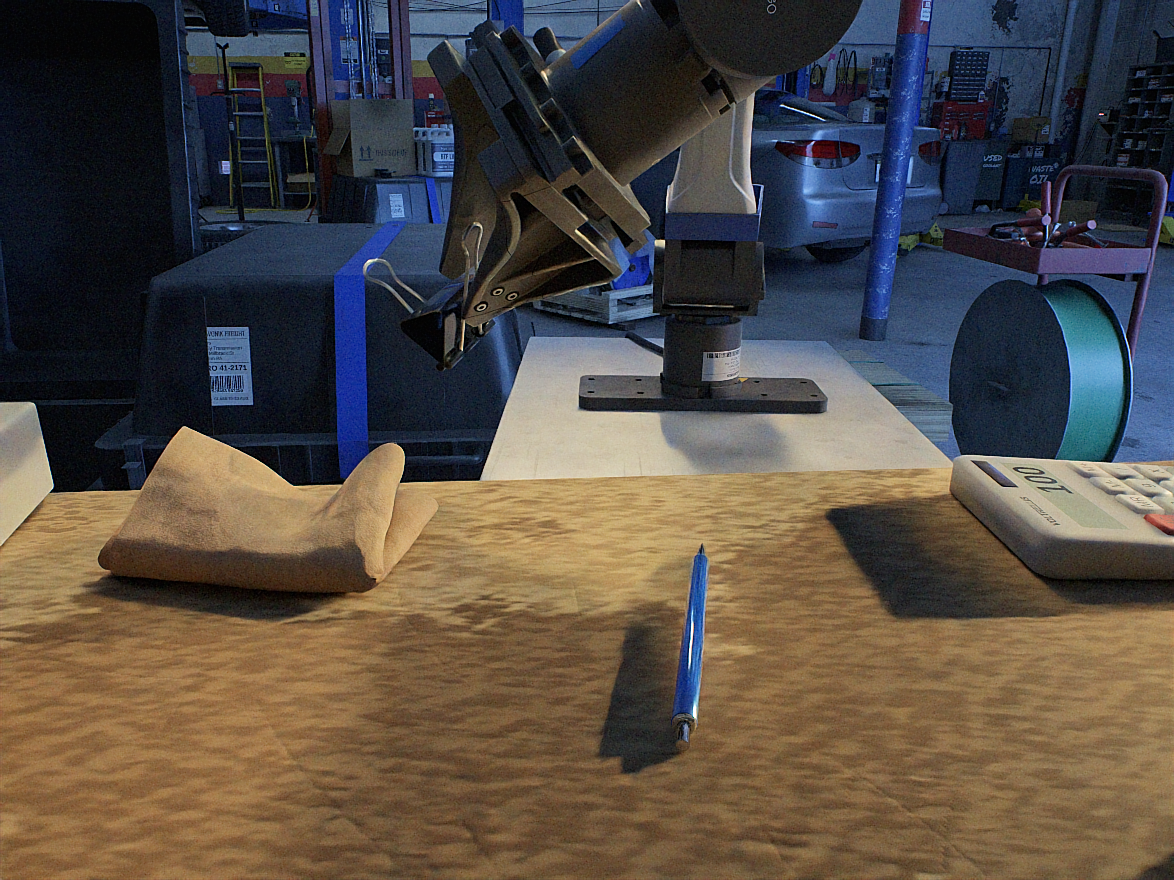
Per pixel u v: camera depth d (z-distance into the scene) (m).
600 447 0.639
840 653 0.315
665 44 0.340
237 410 1.505
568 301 5.252
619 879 0.219
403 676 0.299
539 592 0.354
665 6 0.348
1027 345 2.333
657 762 0.260
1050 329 2.236
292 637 0.321
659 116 0.352
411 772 0.255
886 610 0.344
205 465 0.383
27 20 2.444
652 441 0.653
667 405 0.723
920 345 4.815
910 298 6.165
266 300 1.485
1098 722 0.280
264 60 11.917
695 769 0.257
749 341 0.964
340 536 0.345
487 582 0.361
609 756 0.262
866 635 0.327
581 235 0.377
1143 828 0.237
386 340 1.515
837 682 0.299
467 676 0.299
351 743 0.266
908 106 4.524
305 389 1.508
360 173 5.276
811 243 6.198
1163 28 11.649
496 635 0.324
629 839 0.232
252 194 12.441
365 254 1.731
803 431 0.678
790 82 8.864
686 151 0.631
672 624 0.332
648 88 0.345
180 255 2.451
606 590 0.356
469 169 0.394
